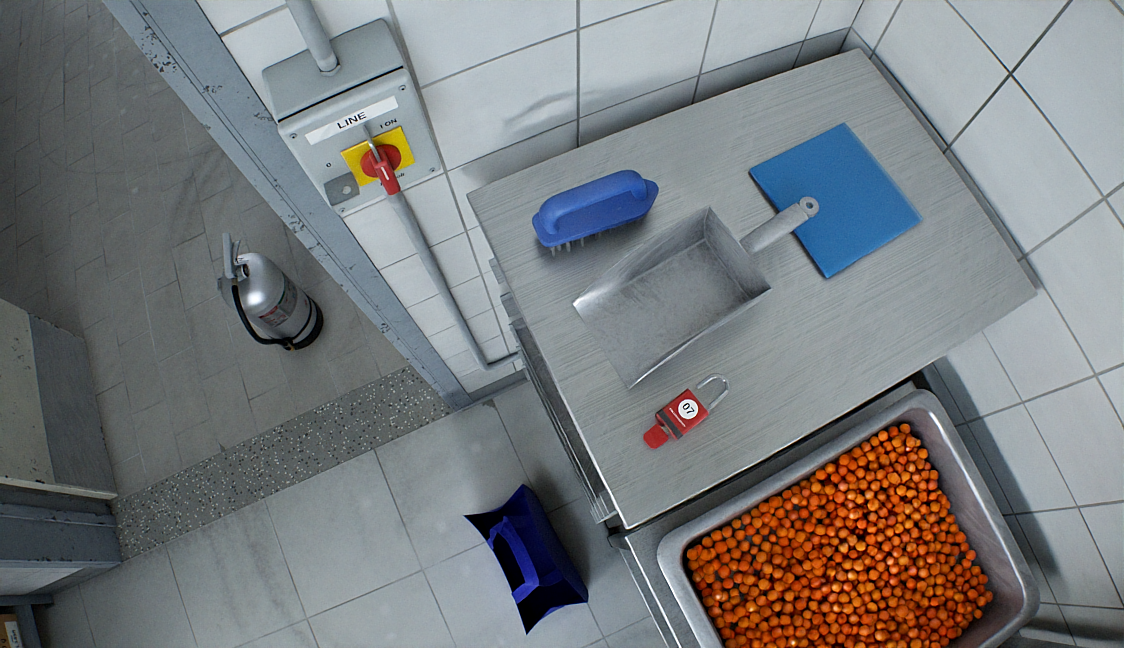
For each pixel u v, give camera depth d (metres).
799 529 1.016
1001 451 0.992
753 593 0.968
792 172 0.802
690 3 0.727
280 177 0.681
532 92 0.764
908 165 0.818
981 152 0.787
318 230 0.807
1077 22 0.554
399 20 0.569
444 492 1.842
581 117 0.861
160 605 1.726
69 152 2.284
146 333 2.014
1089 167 0.626
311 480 1.855
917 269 0.768
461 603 1.741
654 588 1.008
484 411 1.917
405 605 1.739
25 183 2.245
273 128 0.610
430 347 1.361
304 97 0.525
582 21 0.683
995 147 0.758
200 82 0.512
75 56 2.472
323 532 1.805
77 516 1.624
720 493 1.055
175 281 2.075
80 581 1.740
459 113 0.739
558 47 0.707
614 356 0.736
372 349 1.983
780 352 0.736
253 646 1.694
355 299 1.021
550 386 1.218
